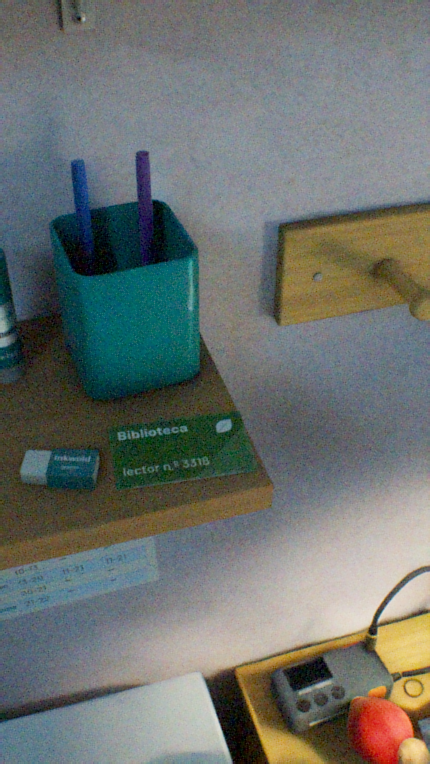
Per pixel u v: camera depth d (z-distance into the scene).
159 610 0.919
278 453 0.809
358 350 0.752
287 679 0.960
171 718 0.855
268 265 0.660
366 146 0.617
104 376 0.536
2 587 0.812
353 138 0.609
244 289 0.668
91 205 0.580
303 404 0.775
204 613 0.950
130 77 0.530
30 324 0.617
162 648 0.971
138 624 0.924
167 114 0.554
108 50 0.514
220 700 1.097
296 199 0.628
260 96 0.565
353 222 0.640
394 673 0.985
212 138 0.575
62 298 0.549
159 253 0.583
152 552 0.847
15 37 0.492
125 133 0.553
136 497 0.491
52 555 0.480
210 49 0.533
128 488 0.496
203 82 0.547
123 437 0.527
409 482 0.906
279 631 1.026
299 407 0.776
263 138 0.587
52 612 0.864
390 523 0.946
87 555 0.819
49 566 0.812
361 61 0.571
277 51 0.548
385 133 0.614
